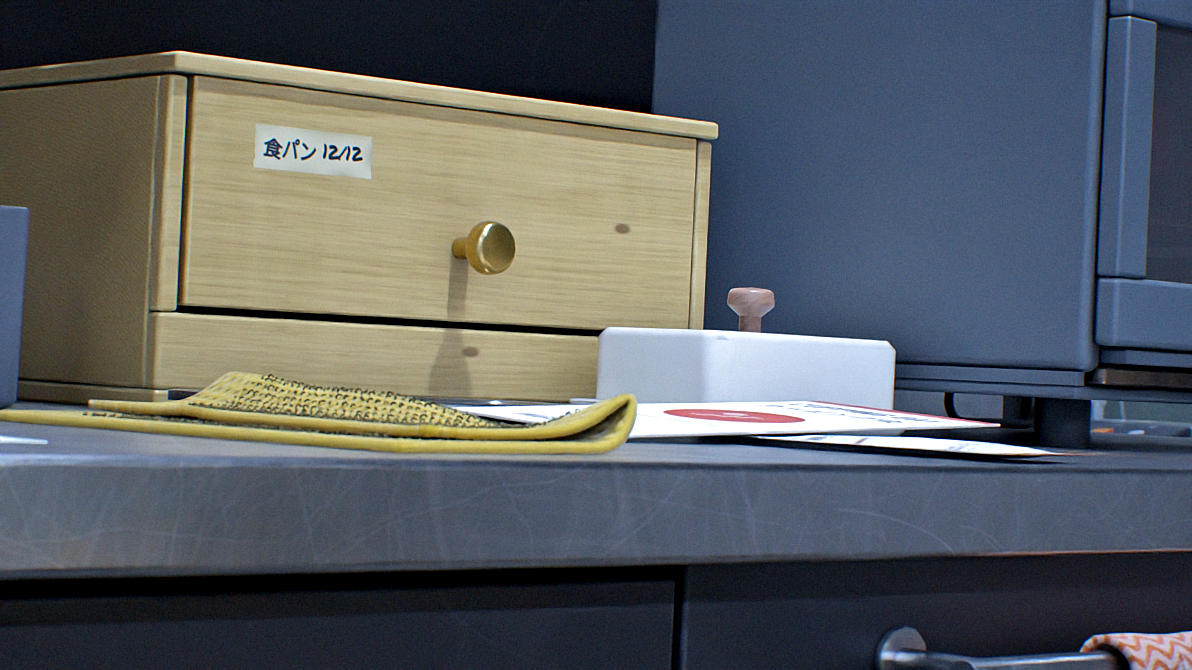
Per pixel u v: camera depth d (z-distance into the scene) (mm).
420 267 1118
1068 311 1137
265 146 1064
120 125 1063
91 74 1082
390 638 708
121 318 1055
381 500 679
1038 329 1148
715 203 1292
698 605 787
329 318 1117
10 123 1132
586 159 1179
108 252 1065
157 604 657
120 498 626
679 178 1217
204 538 643
